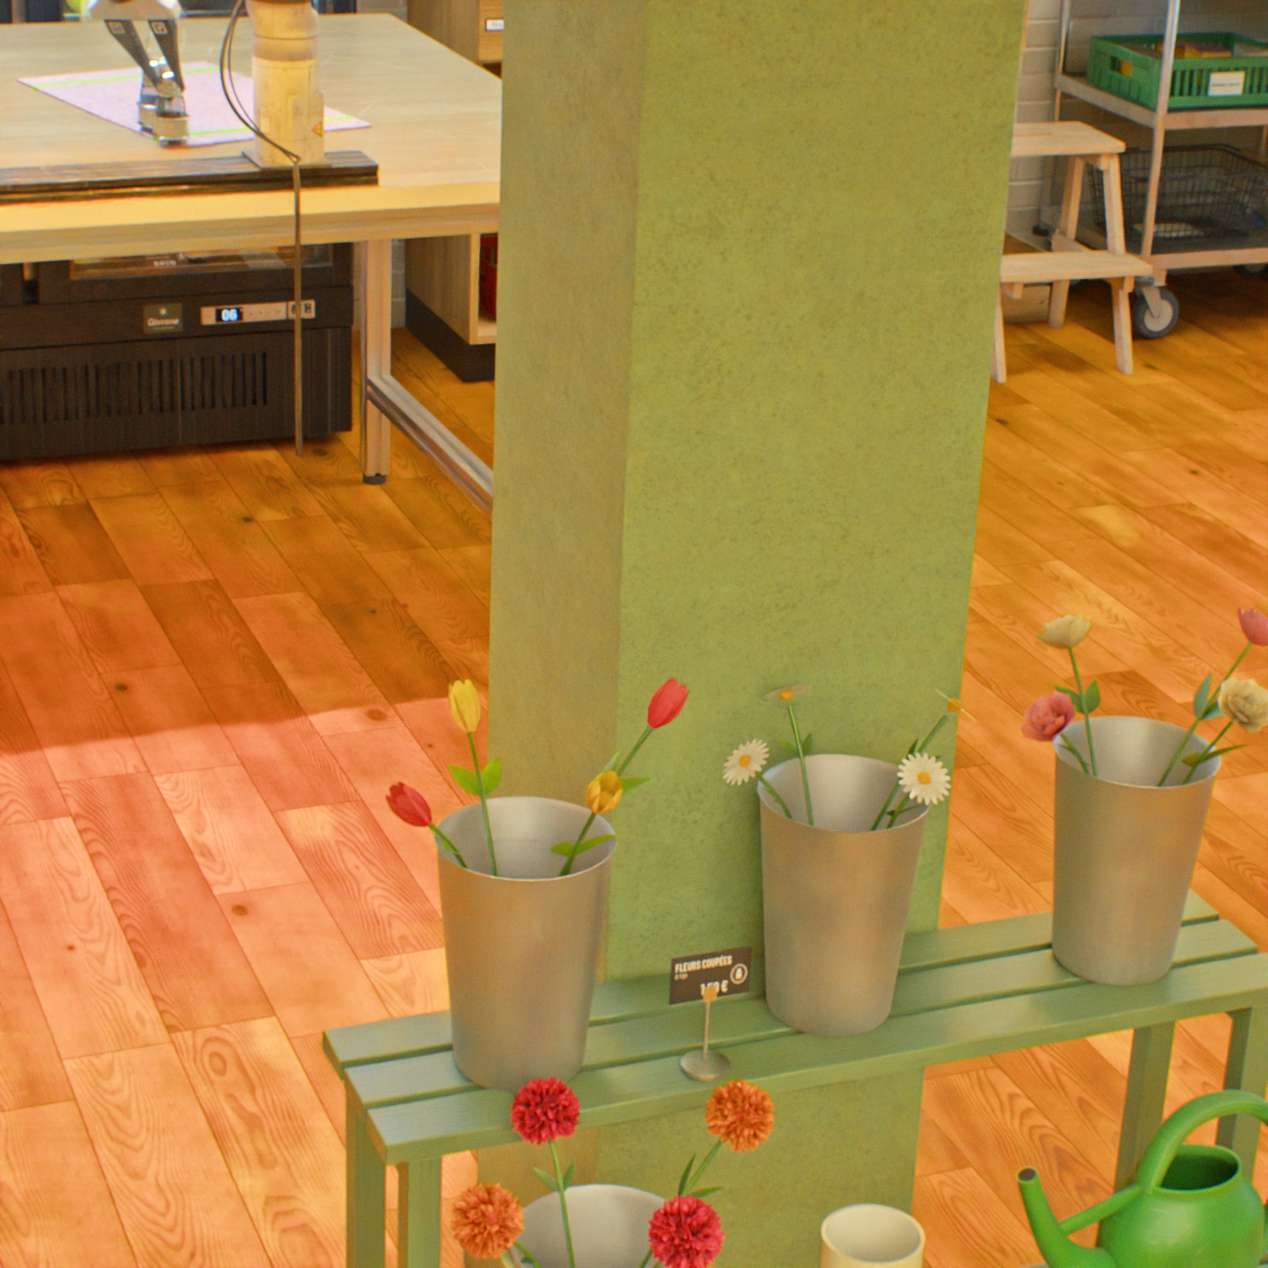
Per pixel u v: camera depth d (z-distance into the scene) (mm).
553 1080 2299
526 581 2647
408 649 4657
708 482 2401
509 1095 2358
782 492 2433
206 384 5441
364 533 5151
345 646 4656
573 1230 2322
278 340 5464
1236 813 4222
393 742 4316
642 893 2538
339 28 4951
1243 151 6784
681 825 2526
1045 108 6824
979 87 2356
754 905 2592
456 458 4887
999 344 6213
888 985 2476
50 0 5037
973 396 2472
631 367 2331
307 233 3874
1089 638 4843
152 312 5344
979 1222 3193
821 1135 2729
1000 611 4940
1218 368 6392
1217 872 4037
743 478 2413
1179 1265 2470
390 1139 2287
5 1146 3243
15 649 4580
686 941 2577
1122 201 6601
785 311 2366
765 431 2403
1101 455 5771
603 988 2532
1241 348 6552
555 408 2517
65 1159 3224
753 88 2277
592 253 2386
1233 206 7015
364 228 3907
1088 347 6500
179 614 4751
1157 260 6460
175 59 3965
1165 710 4570
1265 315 6829
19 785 4117
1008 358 6387
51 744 4252
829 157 2327
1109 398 6140
